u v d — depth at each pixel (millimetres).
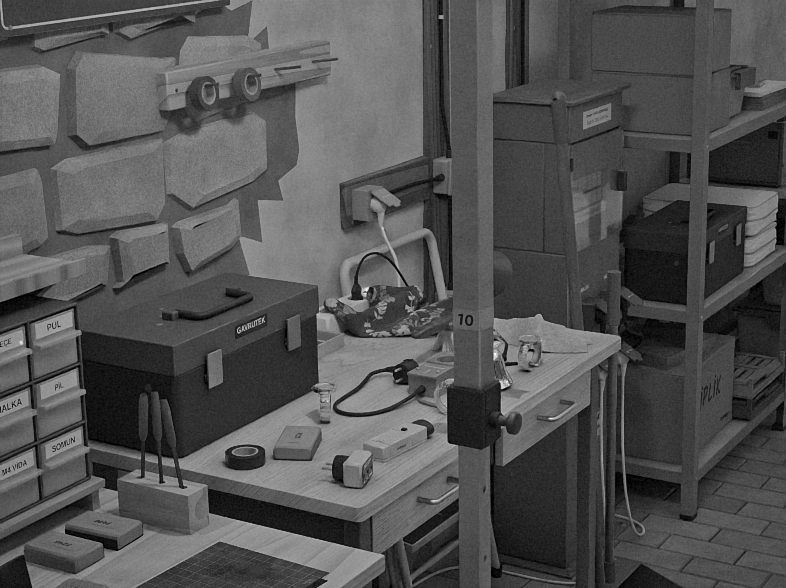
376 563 2126
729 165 4775
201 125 2954
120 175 2751
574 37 4276
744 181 4763
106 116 2693
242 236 3107
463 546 2096
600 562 3319
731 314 5734
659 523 4133
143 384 2448
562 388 2887
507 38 3940
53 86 2571
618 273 3411
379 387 2765
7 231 2534
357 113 3391
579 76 4330
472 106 1925
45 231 2618
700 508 4220
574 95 3625
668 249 4045
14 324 2140
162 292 2917
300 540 2196
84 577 2096
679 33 3898
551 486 3821
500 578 3837
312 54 3166
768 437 4730
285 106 3179
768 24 5712
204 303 2627
